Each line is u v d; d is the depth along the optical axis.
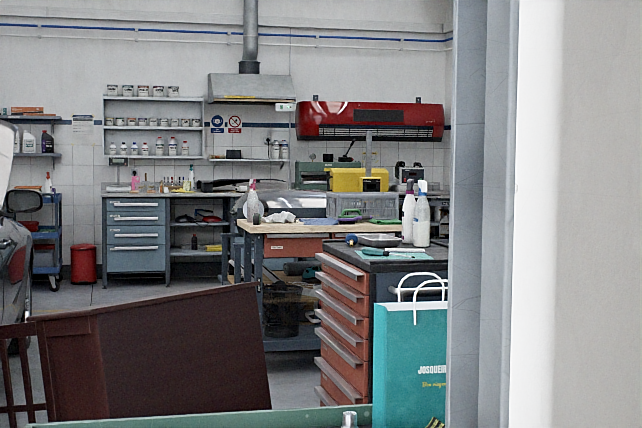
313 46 9.465
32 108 8.871
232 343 3.407
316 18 9.461
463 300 0.517
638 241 0.341
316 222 5.471
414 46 9.792
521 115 0.436
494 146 0.455
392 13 9.708
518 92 0.439
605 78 0.362
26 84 8.908
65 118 9.017
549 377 0.410
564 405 0.397
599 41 0.366
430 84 9.867
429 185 9.910
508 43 0.438
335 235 5.379
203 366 3.275
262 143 9.492
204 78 9.302
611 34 0.358
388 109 9.366
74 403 3.068
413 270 3.136
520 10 0.436
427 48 9.828
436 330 1.572
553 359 0.406
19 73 8.885
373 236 3.785
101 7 9.015
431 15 9.810
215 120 9.355
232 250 8.827
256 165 9.495
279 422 1.631
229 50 9.339
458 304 0.516
